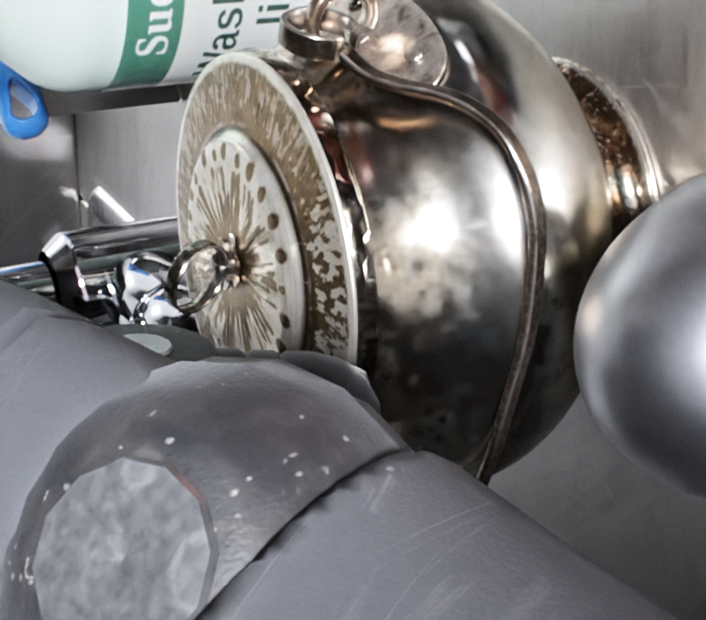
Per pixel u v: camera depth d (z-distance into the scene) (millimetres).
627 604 70
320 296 233
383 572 67
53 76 305
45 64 301
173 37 303
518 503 342
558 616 66
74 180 679
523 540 73
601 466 305
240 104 250
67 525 74
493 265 227
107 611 71
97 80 309
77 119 661
